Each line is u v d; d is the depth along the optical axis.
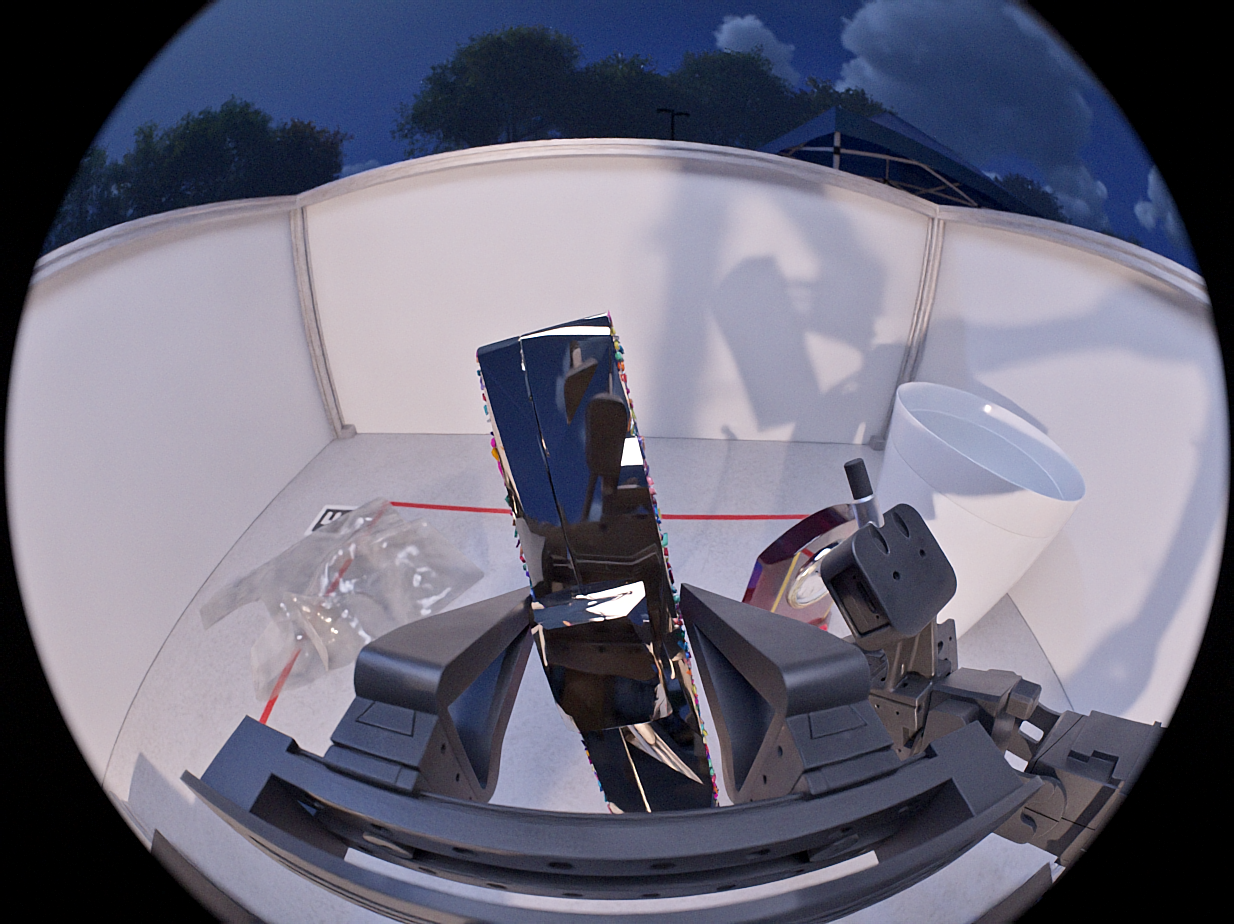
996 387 0.491
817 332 0.727
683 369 0.780
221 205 0.346
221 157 8.845
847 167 3.782
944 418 0.457
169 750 0.165
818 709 0.060
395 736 0.052
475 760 0.079
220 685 0.283
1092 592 0.252
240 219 0.420
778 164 0.542
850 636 0.213
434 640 0.074
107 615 0.184
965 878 0.116
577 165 0.577
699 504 0.665
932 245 0.580
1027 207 1.791
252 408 0.555
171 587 0.333
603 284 0.694
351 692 0.340
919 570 0.121
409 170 0.539
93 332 0.170
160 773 0.128
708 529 0.612
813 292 0.685
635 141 0.531
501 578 0.516
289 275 0.602
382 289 0.684
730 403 0.817
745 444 0.845
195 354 0.395
